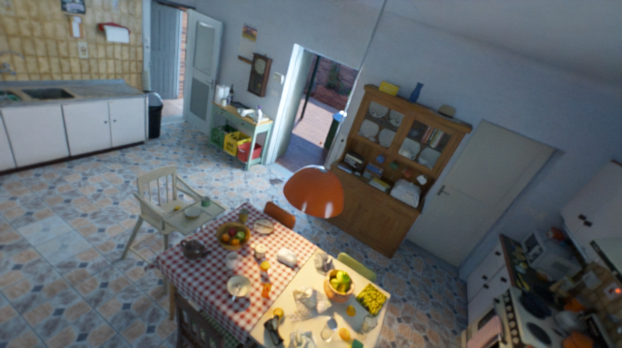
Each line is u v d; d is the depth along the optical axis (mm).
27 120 2748
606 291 2236
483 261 3359
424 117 2962
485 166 3272
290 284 1893
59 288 2087
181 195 3381
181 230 1974
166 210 2343
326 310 1806
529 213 3035
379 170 3573
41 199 2712
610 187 2361
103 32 3362
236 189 3829
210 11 4154
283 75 3924
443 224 3739
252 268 1907
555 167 2800
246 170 4317
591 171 2678
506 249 2950
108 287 2202
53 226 2506
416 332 2735
